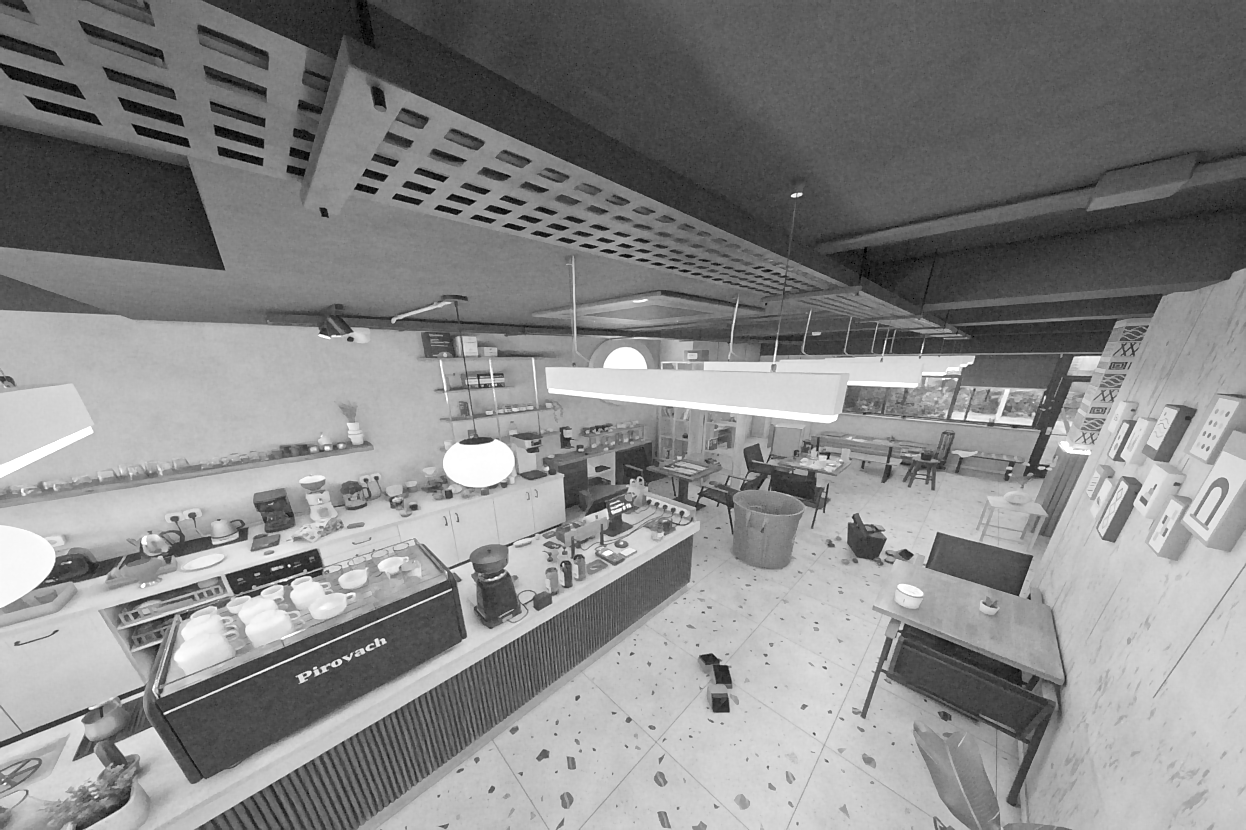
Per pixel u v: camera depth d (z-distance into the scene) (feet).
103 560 7.656
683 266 2.658
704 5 0.886
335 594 4.313
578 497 15.578
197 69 0.814
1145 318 10.299
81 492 6.863
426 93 0.914
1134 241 4.804
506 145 1.119
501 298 5.211
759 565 10.970
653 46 1.002
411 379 11.017
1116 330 11.229
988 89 1.180
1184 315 5.250
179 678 3.229
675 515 9.545
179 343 7.751
